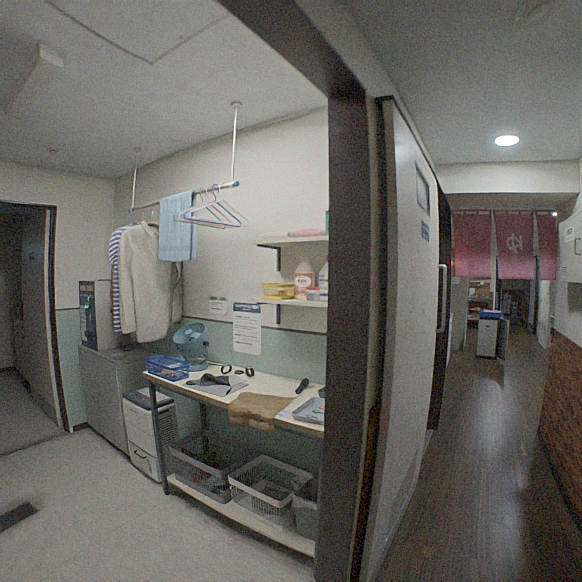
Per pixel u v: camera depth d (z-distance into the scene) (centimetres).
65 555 120.5
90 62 101.5
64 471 180.7
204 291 206.4
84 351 235.7
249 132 182.8
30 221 257.9
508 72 96.6
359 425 91.8
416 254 120.7
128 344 254.5
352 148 89.4
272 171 175.0
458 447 234.8
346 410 93.9
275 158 173.7
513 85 103.9
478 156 189.1
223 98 146.3
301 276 154.1
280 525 137.7
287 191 170.4
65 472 179.8
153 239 192.3
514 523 141.9
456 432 261.7
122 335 249.4
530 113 122.2
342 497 95.3
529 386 354.8
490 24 76.4
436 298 179.3
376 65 99.3
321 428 113.6
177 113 158.4
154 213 234.3
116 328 183.7
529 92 106.6
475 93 115.1
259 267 182.1
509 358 497.6
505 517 146.9
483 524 144.1
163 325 201.4
